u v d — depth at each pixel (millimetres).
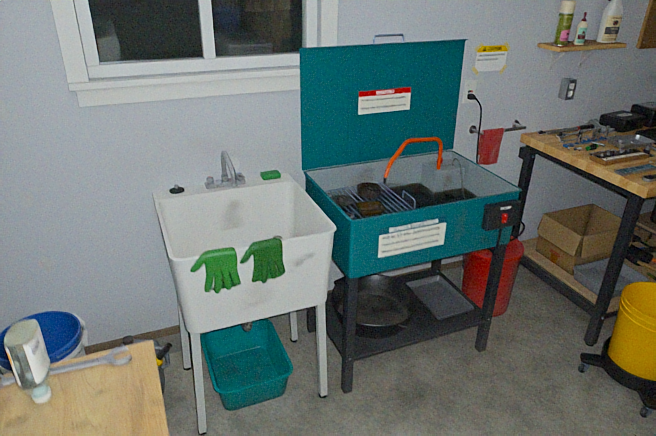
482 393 2305
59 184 1974
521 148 2799
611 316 2543
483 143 2591
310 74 2114
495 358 2505
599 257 2788
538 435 2109
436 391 2312
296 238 1791
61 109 1864
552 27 2544
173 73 1988
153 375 1155
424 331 2370
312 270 1893
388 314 2472
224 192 2140
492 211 2066
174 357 2477
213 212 2155
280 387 2225
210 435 2084
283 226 2311
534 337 2647
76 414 1056
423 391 2310
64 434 1012
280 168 2307
